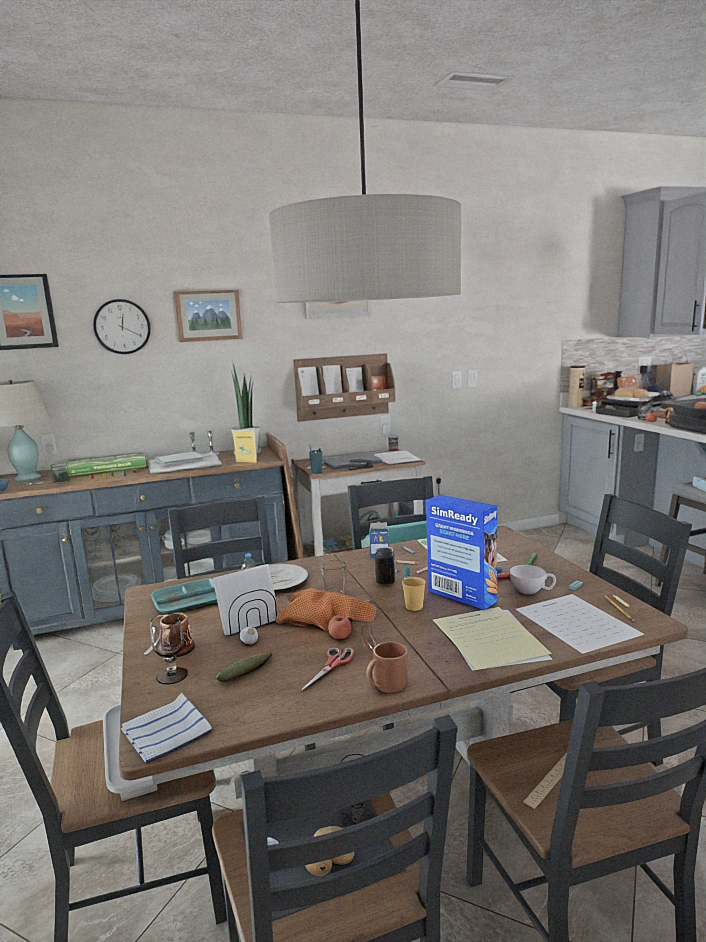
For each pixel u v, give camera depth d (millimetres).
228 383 3704
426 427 4197
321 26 2436
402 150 3719
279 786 993
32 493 3056
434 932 1291
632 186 4281
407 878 1330
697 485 3399
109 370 3476
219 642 1738
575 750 1235
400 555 2297
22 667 1664
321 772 1004
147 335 3461
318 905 1279
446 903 1763
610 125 3991
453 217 1502
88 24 2337
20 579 3152
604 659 1616
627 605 1833
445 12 2365
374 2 2265
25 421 3097
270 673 1577
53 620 3244
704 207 3769
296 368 3806
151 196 3344
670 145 4303
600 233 4285
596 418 4146
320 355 3846
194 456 3402
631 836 1410
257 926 1104
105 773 1606
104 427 3536
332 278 1439
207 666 1621
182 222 3422
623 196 4256
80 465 3317
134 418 3578
